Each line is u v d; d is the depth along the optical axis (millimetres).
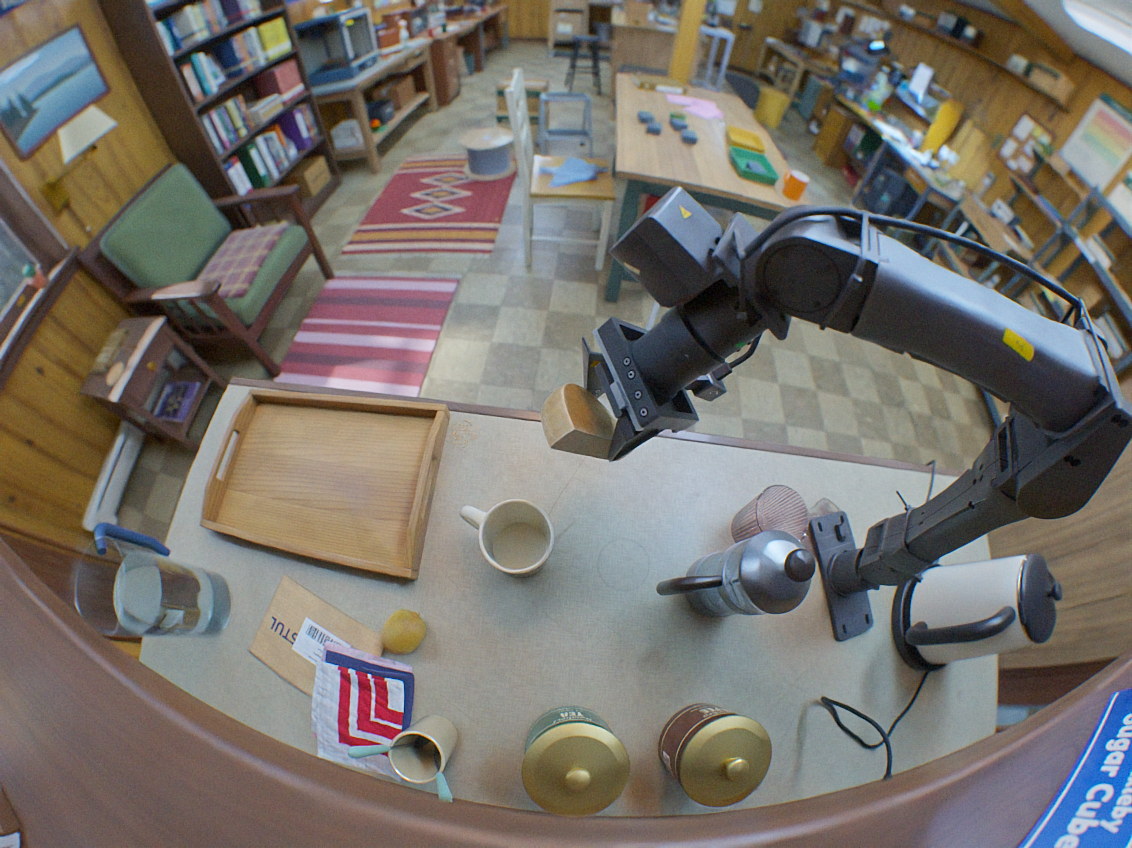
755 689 404
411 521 456
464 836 67
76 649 73
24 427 779
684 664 424
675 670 421
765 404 1643
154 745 65
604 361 363
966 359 151
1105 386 84
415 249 2053
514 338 1768
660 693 408
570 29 4245
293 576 458
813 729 371
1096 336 91
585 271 1981
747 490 526
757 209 1282
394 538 481
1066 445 115
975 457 1536
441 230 2132
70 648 72
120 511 1315
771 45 3903
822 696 371
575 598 462
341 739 359
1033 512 153
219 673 384
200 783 63
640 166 1217
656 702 403
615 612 455
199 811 58
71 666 69
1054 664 509
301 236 1586
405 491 509
